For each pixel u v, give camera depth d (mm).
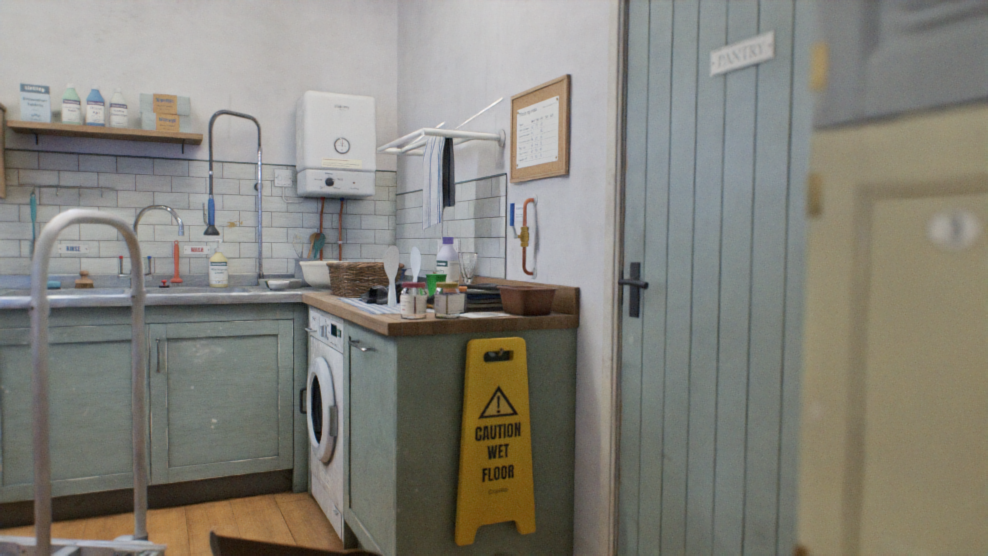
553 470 2285
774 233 1571
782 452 1558
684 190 1835
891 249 743
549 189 2451
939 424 699
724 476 1718
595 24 2187
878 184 746
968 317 673
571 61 2313
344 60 3816
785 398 1549
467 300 2339
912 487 725
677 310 1865
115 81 3363
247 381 3120
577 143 2287
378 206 3926
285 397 3186
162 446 2980
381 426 2212
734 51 1668
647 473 1986
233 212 3607
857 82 767
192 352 3019
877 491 760
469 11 3044
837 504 795
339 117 3541
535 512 2265
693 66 1799
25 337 2753
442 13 3325
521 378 2167
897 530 740
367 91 3878
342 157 3558
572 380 2299
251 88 3623
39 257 1627
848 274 780
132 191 3409
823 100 806
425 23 3531
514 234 2512
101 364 2875
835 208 793
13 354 2745
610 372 2103
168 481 2997
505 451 2152
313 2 3732
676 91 1858
